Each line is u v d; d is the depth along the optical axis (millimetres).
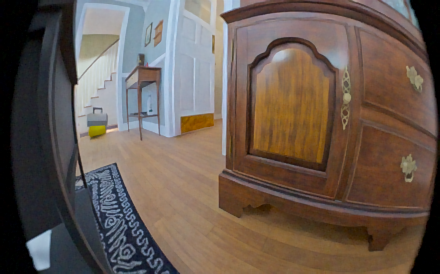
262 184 388
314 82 254
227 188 461
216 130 1955
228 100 425
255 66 354
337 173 241
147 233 331
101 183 489
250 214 469
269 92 333
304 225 373
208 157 1001
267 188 378
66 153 86
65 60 61
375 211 145
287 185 337
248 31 332
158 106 1516
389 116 114
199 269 264
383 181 132
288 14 257
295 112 299
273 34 291
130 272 189
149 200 493
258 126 368
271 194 362
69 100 132
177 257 287
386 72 97
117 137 1457
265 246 330
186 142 1351
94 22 1232
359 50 151
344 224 217
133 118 2084
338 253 212
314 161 282
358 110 191
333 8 164
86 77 2154
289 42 280
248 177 418
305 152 296
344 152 225
